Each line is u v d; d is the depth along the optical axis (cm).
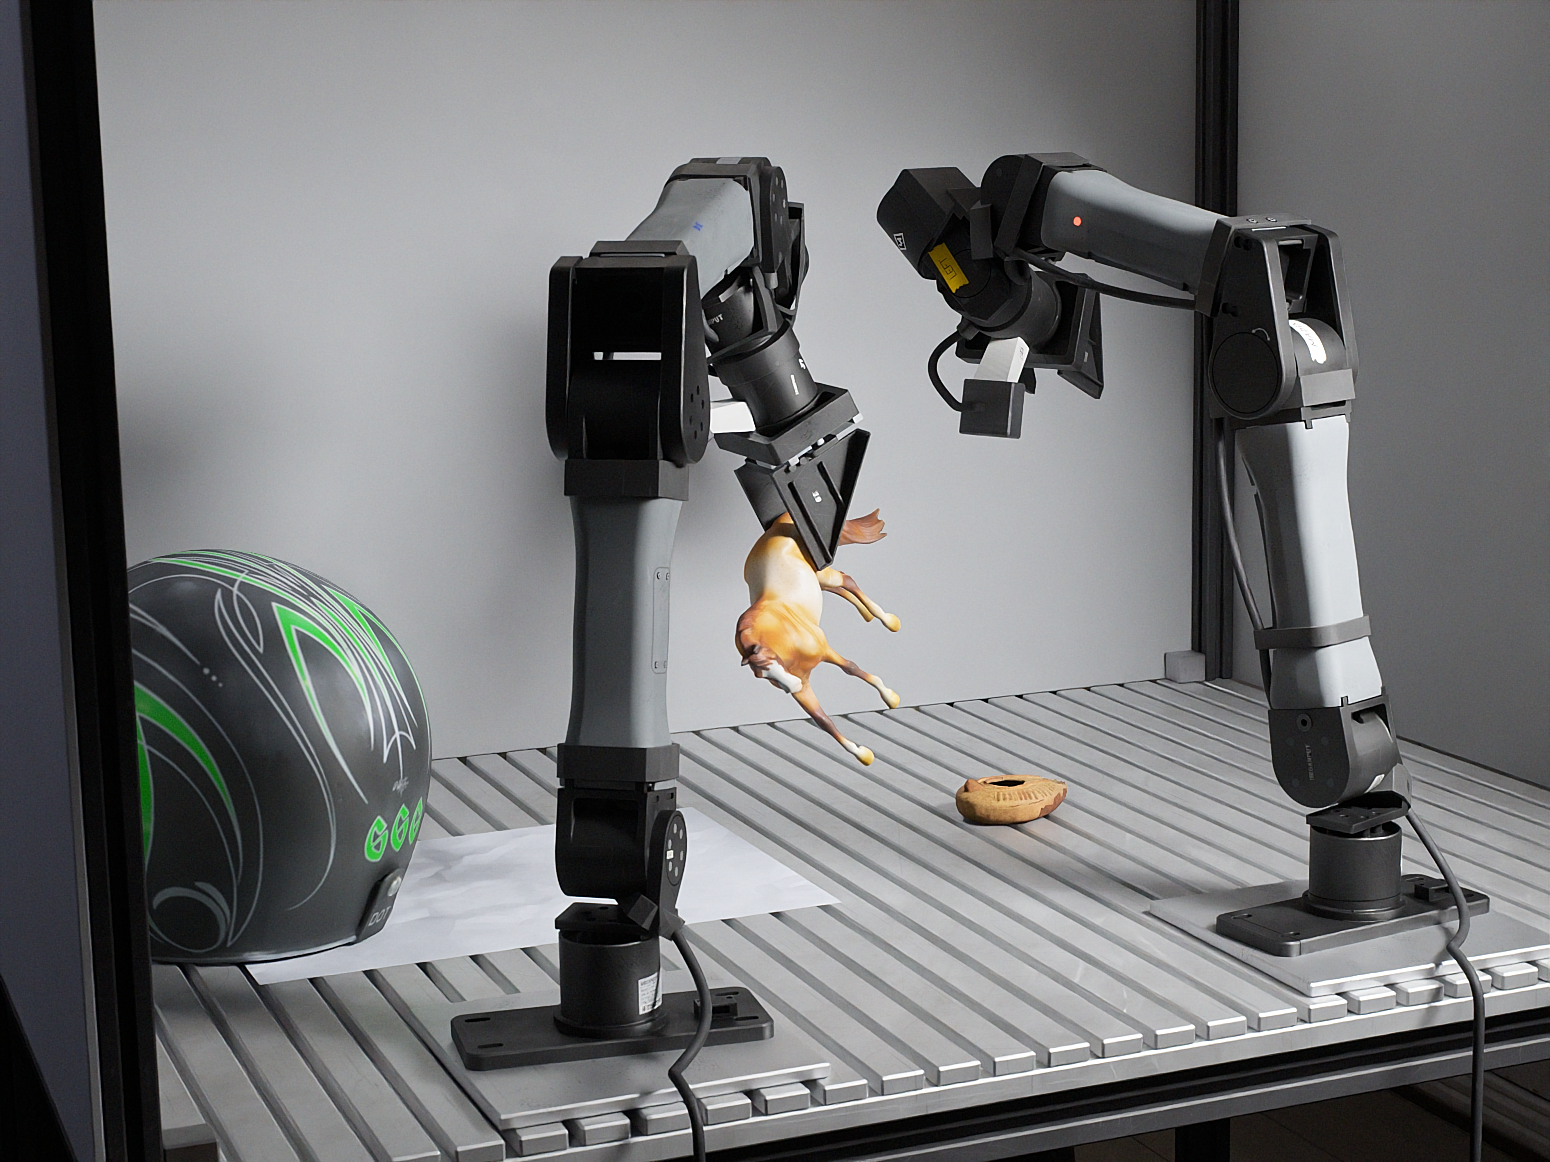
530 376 236.0
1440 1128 344.8
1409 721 237.9
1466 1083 343.2
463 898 195.9
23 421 142.9
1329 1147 339.4
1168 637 264.7
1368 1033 171.2
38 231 132.9
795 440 184.3
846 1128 157.9
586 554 161.7
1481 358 224.1
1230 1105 169.2
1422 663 235.4
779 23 239.8
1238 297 178.2
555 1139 150.9
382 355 230.7
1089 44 251.6
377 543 233.1
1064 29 250.4
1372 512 240.5
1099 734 242.6
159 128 220.8
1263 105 251.3
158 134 220.8
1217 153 255.1
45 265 133.3
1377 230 236.2
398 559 234.0
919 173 200.8
